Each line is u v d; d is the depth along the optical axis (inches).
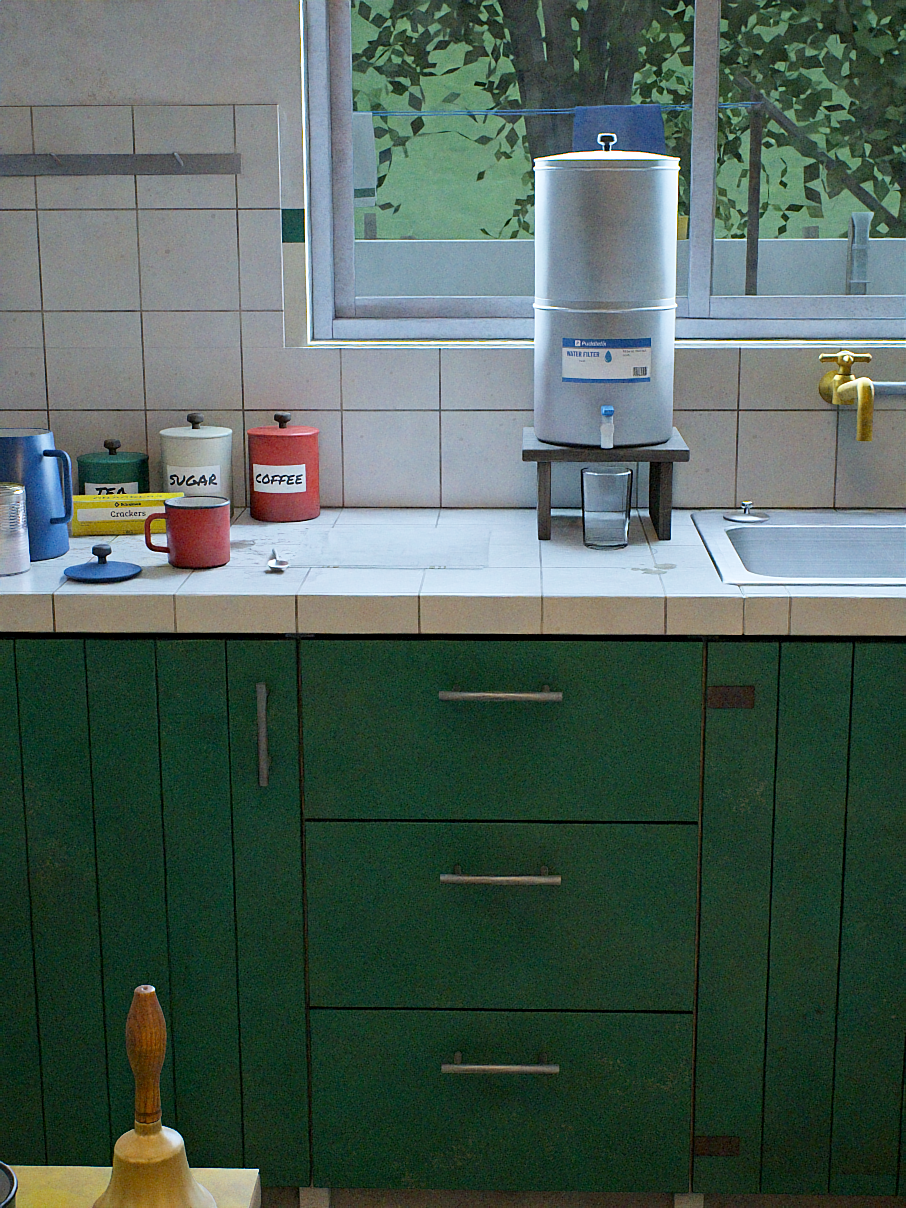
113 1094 95.61
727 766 90.41
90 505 103.02
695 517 107.16
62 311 109.72
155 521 103.79
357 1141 95.74
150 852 92.48
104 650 90.16
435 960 93.28
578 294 98.49
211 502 96.59
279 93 106.81
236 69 106.59
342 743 90.83
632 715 89.99
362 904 92.72
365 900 92.67
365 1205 98.32
